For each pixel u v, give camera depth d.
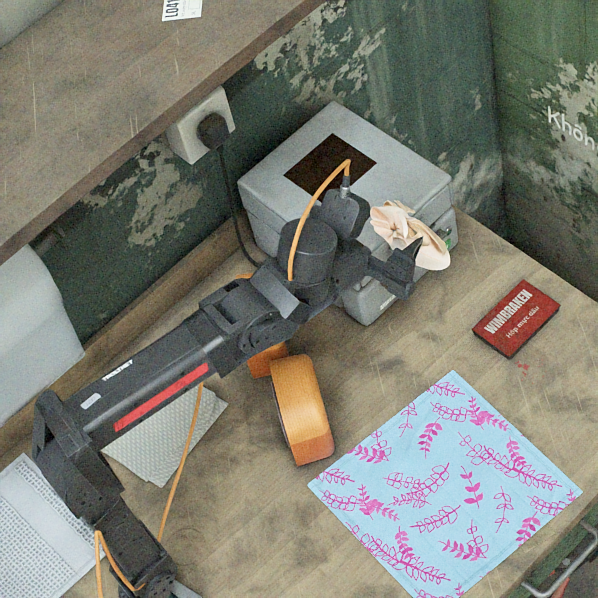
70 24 1.605
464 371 1.957
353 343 2.014
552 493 1.827
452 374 1.956
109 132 1.494
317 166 1.998
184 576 1.847
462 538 1.812
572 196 2.512
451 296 2.032
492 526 1.814
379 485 1.877
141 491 1.932
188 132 1.864
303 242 1.514
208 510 1.898
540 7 2.193
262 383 2.000
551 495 1.826
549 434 1.878
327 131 2.033
